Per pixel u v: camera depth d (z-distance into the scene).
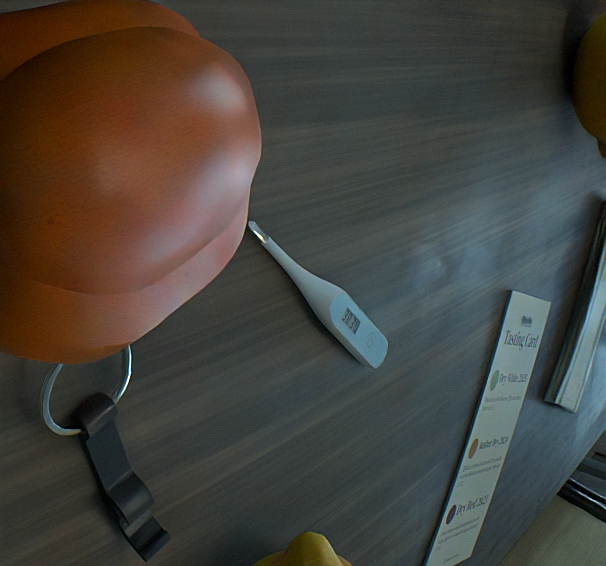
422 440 0.399
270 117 0.251
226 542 0.291
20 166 0.110
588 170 0.514
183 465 0.261
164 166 0.119
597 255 0.555
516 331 0.461
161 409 0.247
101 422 0.219
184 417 0.256
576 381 0.581
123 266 0.123
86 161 0.110
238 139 0.134
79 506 0.232
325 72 0.266
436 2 0.311
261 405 0.284
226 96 0.132
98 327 0.133
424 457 0.407
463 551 0.500
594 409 0.712
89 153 0.111
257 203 0.256
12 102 0.113
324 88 0.268
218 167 0.129
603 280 0.571
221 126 0.129
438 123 0.332
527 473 0.577
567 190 0.485
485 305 0.418
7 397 0.205
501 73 0.371
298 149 0.265
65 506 0.228
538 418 0.558
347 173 0.289
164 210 0.122
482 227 0.391
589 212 0.537
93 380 0.224
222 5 0.226
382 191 0.310
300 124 0.263
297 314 0.287
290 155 0.263
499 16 0.358
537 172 0.435
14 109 0.113
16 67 0.121
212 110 0.126
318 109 0.268
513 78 0.383
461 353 0.408
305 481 0.321
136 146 0.115
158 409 0.246
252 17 0.235
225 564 0.295
